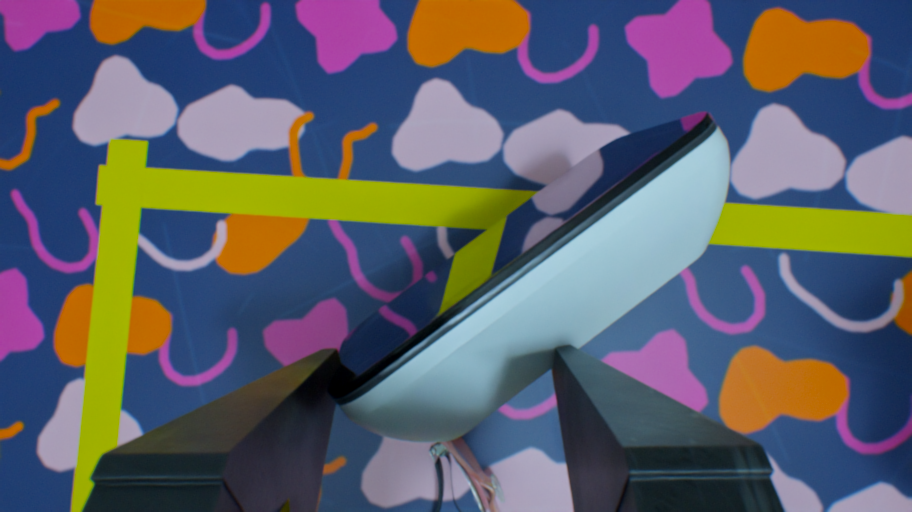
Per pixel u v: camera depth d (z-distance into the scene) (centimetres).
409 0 33.3
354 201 33.0
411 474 32.3
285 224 33.1
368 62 33.3
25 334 33.6
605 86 32.6
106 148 33.8
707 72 32.4
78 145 33.9
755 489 10.0
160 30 33.9
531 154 32.7
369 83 33.2
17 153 34.0
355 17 33.4
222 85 33.6
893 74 32.0
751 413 31.6
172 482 10.6
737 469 10.1
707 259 32.0
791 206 31.9
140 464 10.7
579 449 14.9
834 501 31.2
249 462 11.8
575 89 32.7
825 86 32.1
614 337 32.1
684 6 32.6
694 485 10.1
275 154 33.3
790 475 31.4
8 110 34.1
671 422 11.6
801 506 31.3
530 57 32.9
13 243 33.8
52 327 33.5
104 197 33.6
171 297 33.3
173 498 10.4
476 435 32.2
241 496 11.3
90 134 33.9
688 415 12.0
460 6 33.2
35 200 33.9
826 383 31.5
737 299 31.9
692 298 32.0
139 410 33.1
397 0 33.4
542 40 32.9
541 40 32.9
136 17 34.0
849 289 31.6
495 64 33.0
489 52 33.0
